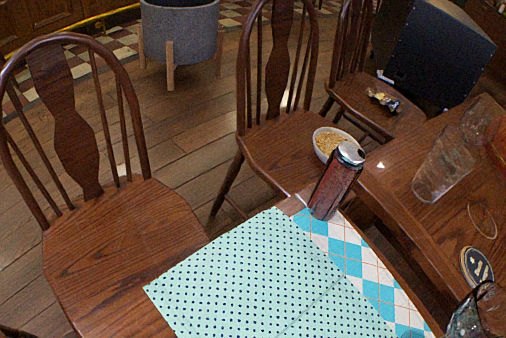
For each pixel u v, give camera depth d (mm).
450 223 510
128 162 809
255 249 477
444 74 1220
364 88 1033
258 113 895
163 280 468
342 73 1023
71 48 1770
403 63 1312
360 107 991
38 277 1289
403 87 1472
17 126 1537
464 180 546
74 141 681
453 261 487
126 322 455
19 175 664
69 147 688
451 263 486
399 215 508
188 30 1228
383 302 459
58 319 1237
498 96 1939
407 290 470
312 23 658
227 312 452
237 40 1775
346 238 487
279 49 712
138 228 830
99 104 630
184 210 844
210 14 1172
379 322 448
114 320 456
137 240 820
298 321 448
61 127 633
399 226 505
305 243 480
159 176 1409
